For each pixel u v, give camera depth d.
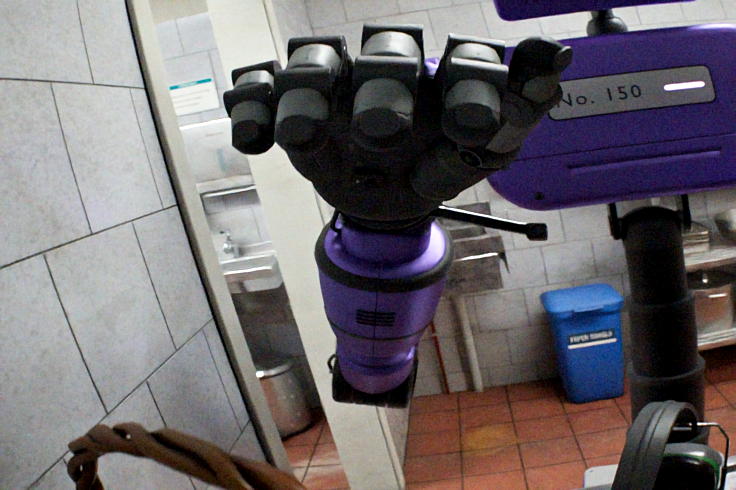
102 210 0.732
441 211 0.594
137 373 0.720
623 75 0.982
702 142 0.983
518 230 0.610
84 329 0.639
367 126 0.272
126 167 0.813
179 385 0.815
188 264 0.940
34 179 0.608
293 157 0.485
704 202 2.656
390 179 0.507
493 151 0.408
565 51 0.322
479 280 2.461
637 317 1.161
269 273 2.514
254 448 1.001
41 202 0.614
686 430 0.547
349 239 0.693
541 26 2.557
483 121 0.279
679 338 1.131
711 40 0.929
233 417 0.956
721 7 2.438
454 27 2.595
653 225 1.099
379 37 0.313
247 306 2.671
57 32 0.687
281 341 2.988
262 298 2.608
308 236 1.962
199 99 2.759
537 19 2.551
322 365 2.055
